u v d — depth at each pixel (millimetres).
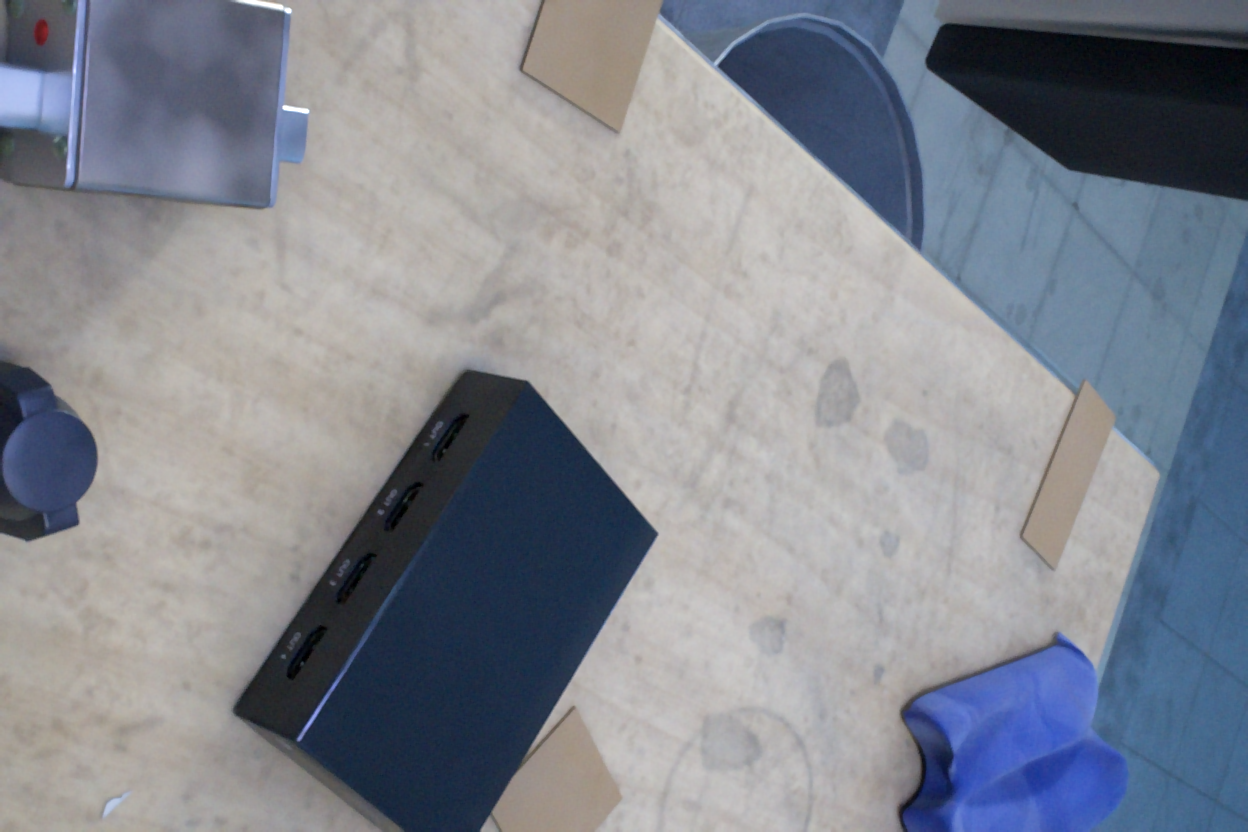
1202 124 61
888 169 1393
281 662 430
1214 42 59
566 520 462
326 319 433
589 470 466
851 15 1955
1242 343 2758
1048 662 688
